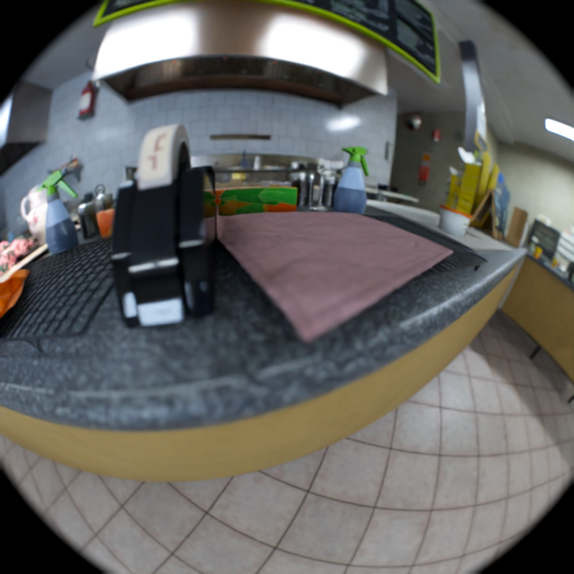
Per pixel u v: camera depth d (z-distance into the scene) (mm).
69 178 1098
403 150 3274
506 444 378
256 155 2063
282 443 255
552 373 562
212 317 122
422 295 157
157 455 157
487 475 293
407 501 368
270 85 1534
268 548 242
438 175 2724
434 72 530
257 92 1586
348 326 121
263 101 1688
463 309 162
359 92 1570
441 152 2456
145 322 103
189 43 534
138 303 100
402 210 719
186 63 921
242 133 1857
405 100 2173
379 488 460
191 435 141
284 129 1991
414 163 3146
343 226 277
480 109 672
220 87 1400
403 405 816
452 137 2090
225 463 252
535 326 799
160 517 253
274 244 194
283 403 92
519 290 988
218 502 401
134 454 142
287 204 389
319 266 155
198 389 79
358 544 236
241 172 1970
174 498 360
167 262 103
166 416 69
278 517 376
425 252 216
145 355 87
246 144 1955
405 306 142
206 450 179
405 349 123
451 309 149
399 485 450
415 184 3314
